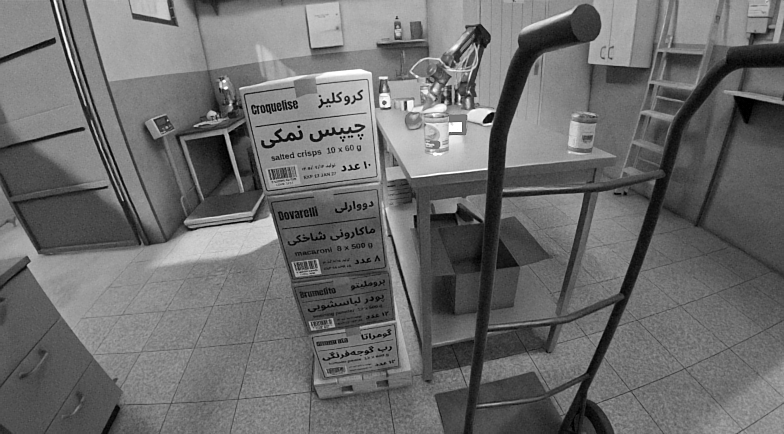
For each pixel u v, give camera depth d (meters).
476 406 0.720
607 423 0.765
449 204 2.036
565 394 1.053
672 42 1.915
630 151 2.314
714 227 1.843
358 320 0.979
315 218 0.792
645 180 0.479
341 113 0.693
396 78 3.724
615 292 1.493
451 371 1.200
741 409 0.851
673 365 1.075
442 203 2.056
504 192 0.455
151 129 2.106
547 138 0.996
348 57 3.525
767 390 0.880
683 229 1.944
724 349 1.084
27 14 1.384
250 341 1.386
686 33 1.787
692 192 1.991
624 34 2.102
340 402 1.107
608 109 2.716
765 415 0.805
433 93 1.416
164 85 2.407
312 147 0.716
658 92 2.073
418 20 3.446
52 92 1.635
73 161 1.872
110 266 2.002
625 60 2.156
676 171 2.106
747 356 1.027
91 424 0.837
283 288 1.726
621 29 2.118
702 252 1.692
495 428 0.970
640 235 0.564
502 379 1.139
